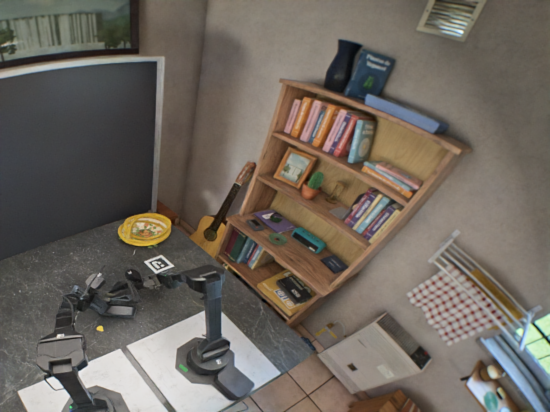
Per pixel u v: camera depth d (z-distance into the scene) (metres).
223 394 0.884
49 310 1.127
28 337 1.053
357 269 1.144
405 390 1.213
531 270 0.491
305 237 1.324
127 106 0.895
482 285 0.594
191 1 0.836
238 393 0.842
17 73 0.610
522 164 0.385
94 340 1.044
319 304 1.507
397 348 1.068
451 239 0.729
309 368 1.737
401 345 1.129
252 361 0.962
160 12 0.872
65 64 0.646
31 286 1.203
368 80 0.604
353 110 0.793
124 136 1.019
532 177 0.376
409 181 0.696
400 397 1.152
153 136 1.076
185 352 0.983
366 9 0.429
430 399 1.061
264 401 1.619
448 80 0.423
